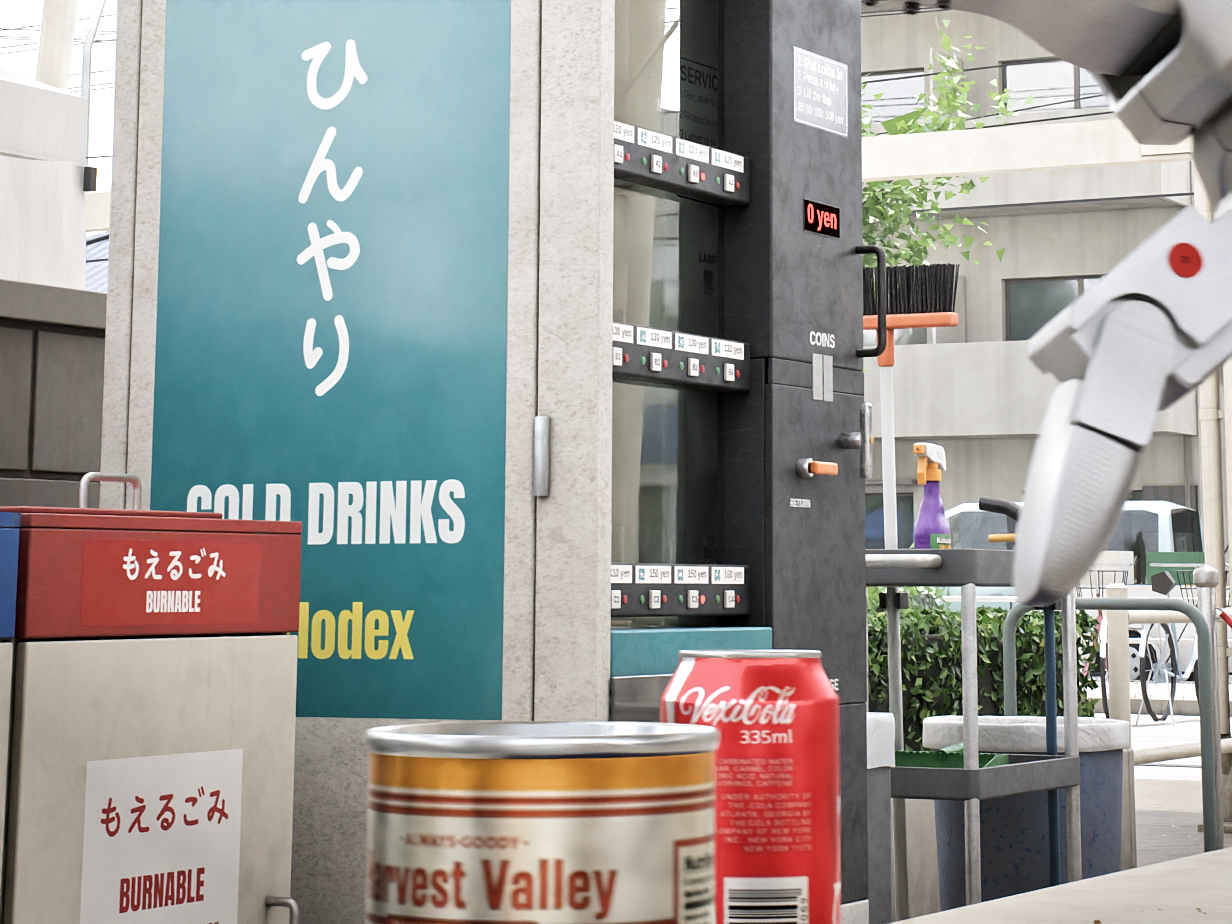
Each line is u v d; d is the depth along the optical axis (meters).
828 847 1.057
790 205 3.993
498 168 3.605
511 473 3.537
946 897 5.610
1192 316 0.583
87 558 3.085
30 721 2.994
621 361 3.610
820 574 3.992
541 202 3.572
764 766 1.047
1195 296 0.584
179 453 3.752
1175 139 0.621
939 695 7.713
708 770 0.631
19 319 4.134
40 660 3.012
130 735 3.127
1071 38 0.619
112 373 3.816
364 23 3.721
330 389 3.666
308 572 3.643
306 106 3.742
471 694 3.518
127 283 3.826
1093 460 0.570
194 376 3.759
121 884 3.099
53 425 4.201
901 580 5.089
